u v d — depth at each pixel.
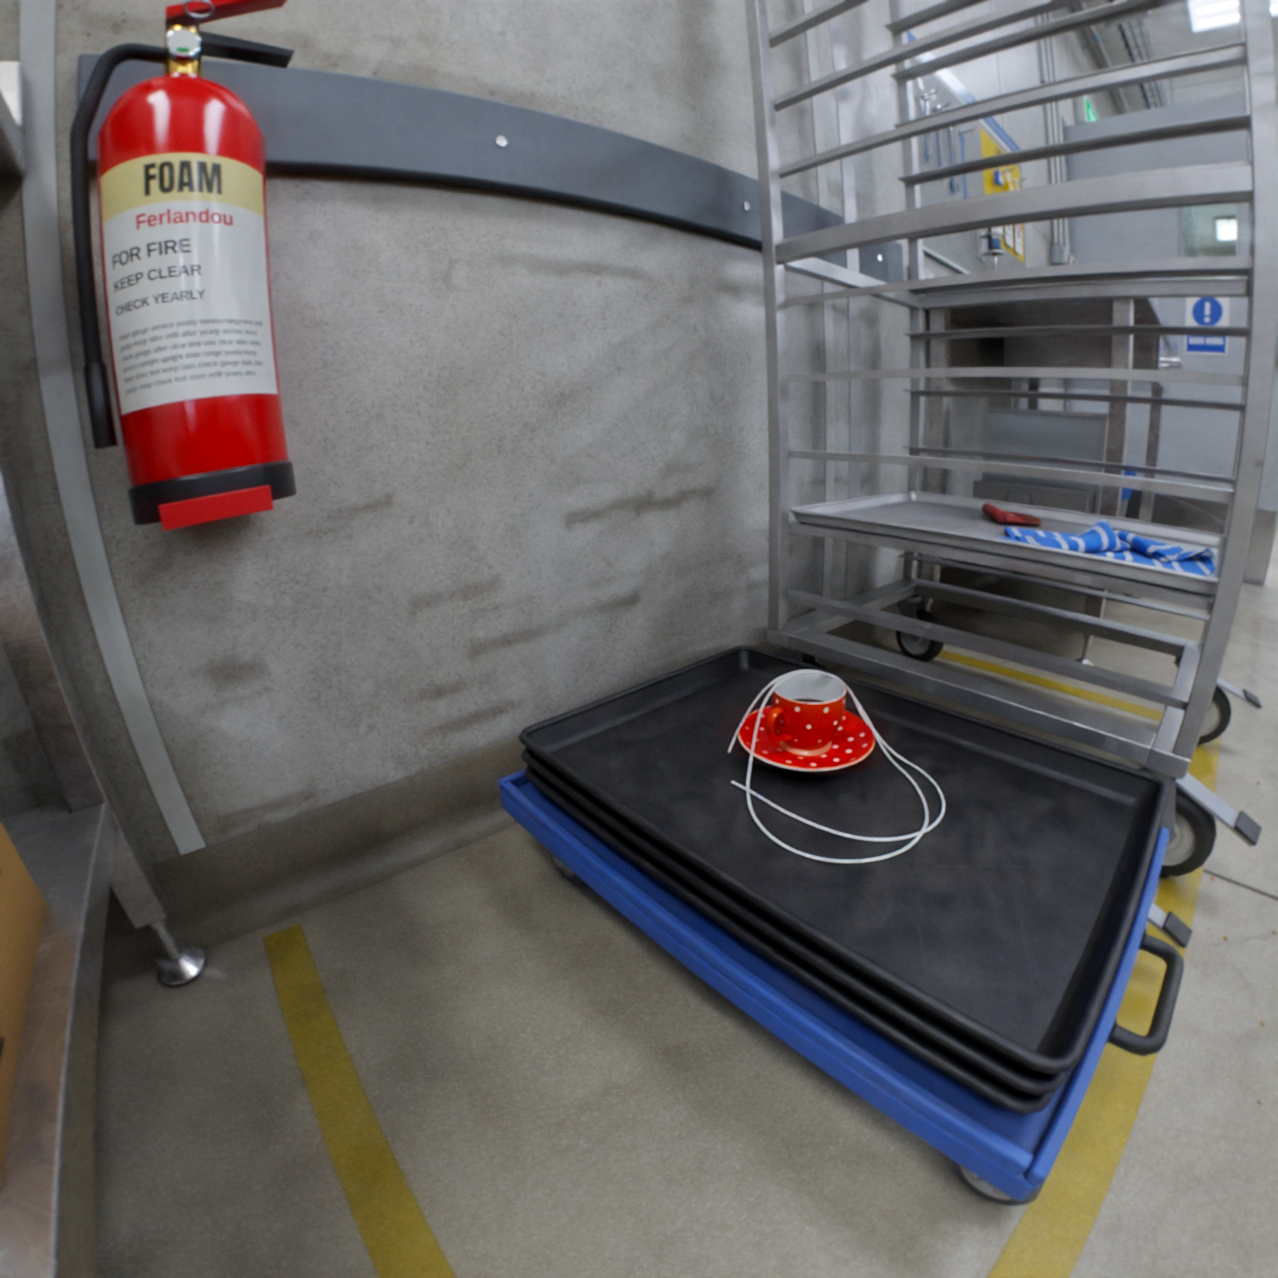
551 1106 0.431
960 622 1.555
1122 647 1.306
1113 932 0.331
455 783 0.796
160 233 0.324
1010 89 1.481
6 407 0.380
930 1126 0.293
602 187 0.689
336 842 0.698
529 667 0.840
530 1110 0.426
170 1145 0.348
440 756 0.780
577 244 0.718
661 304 0.828
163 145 0.302
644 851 0.534
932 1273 0.270
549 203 0.676
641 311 0.810
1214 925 0.498
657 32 0.684
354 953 0.594
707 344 0.903
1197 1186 0.268
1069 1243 0.264
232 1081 0.421
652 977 0.570
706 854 0.505
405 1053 0.476
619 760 0.665
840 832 0.518
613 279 0.767
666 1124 0.412
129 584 0.495
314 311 0.547
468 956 0.599
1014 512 1.023
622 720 0.754
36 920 0.293
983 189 1.404
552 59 0.609
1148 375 0.499
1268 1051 0.344
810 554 1.204
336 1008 0.519
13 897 0.274
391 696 0.717
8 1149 0.159
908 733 0.677
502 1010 0.531
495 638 0.795
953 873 0.447
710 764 0.647
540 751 0.630
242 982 0.536
